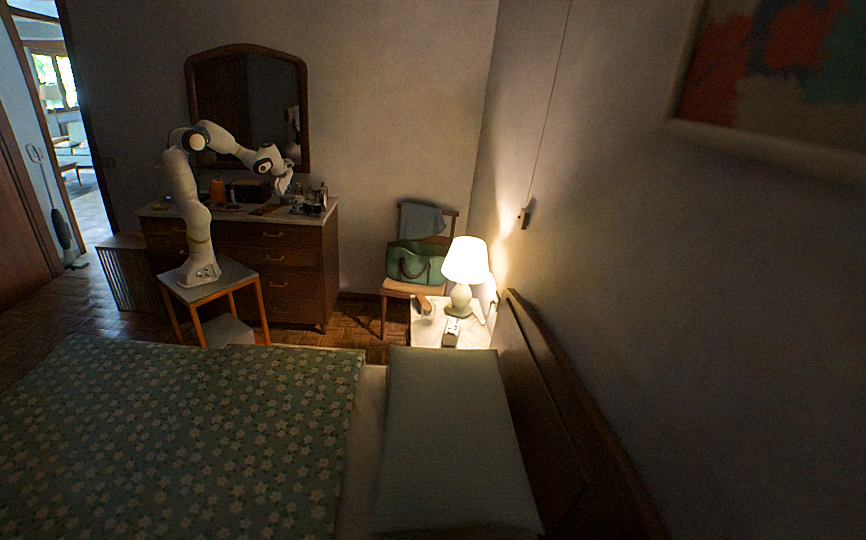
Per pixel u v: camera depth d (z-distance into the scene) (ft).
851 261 0.962
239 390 3.741
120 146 6.826
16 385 3.248
